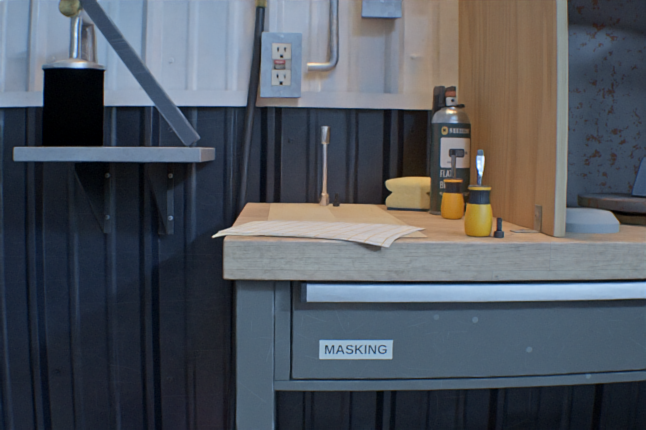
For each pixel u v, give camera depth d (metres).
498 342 0.924
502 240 0.890
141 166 1.464
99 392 1.499
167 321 1.495
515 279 0.884
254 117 1.475
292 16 1.465
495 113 1.199
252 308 0.910
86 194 1.314
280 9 1.455
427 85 1.483
